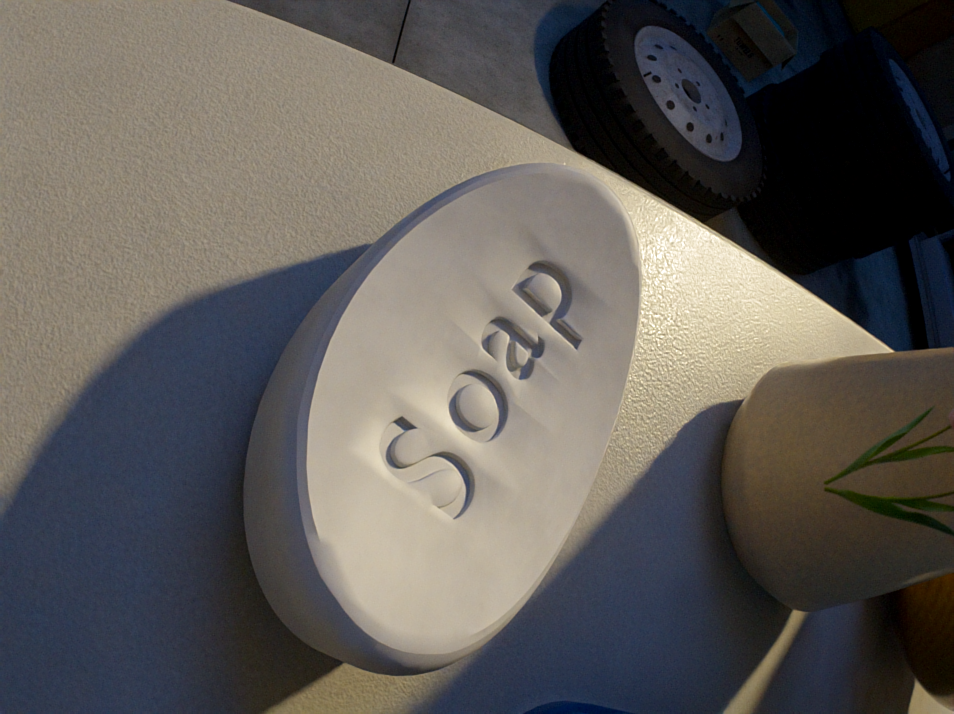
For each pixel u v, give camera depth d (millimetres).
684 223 185
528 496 96
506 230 105
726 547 161
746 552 152
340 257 117
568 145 1533
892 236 1734
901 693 217
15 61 83
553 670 121
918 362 132
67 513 78
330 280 115
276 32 119
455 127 142
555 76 1539
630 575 139
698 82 1627
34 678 67
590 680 126
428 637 73
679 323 171
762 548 145
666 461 155
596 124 1463
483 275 102
